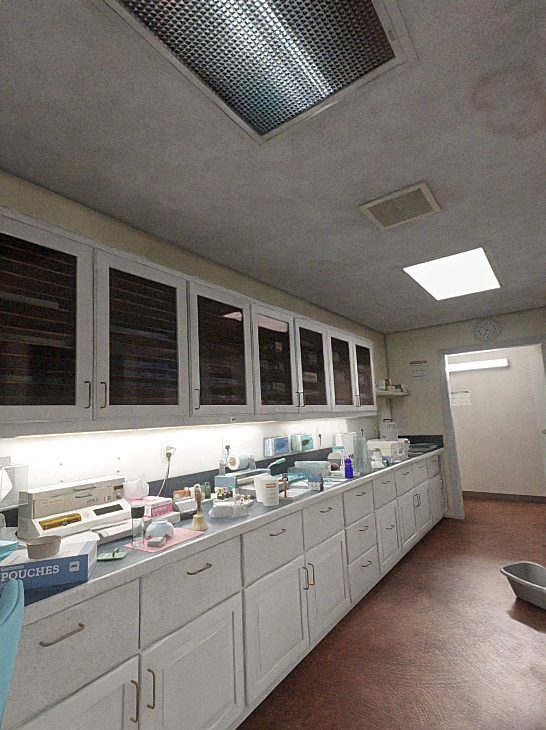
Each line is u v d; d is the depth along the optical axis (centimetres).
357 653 222.7
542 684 194.8
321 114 147.5
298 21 114.5
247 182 187.0
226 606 165.2
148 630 134.8
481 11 115.0
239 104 143.2
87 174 176.5
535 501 550.5
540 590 259.2
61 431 150.1
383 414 518.2
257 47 121.4
